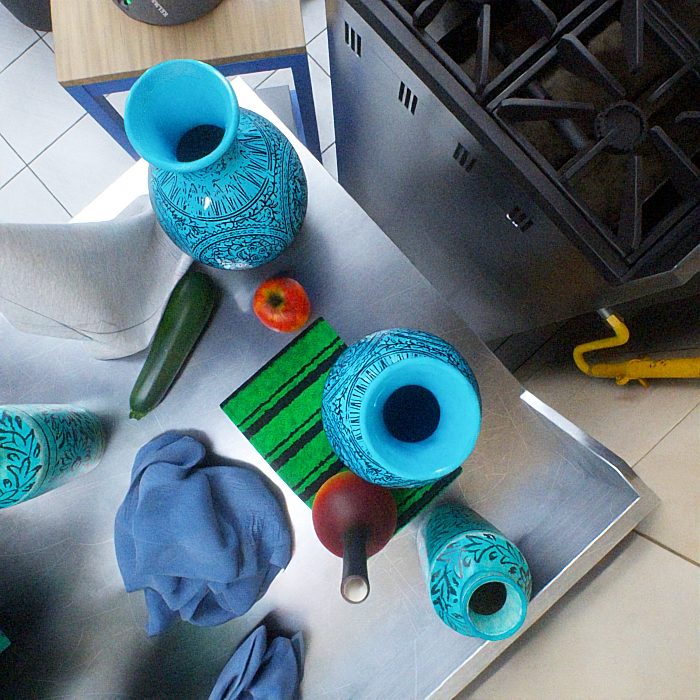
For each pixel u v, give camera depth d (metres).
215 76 0.319
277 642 0.491
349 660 0.514
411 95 0.625
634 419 0.664
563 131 0.641
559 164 0.750
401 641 0.515
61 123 1.452
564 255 0.608
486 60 0.529
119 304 0.445
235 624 0.514
